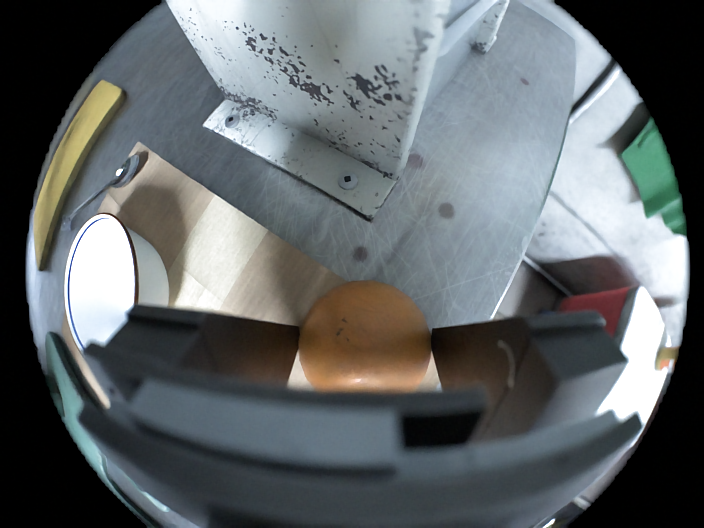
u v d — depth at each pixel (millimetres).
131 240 108
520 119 172
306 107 134
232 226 162
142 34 210
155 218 164
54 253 171
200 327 53
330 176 162
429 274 160
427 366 137
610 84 211
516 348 56
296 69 104
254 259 159
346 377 117
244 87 143
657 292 483
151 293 119
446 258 161
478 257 160
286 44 88
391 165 145
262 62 108
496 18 135
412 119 101
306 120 148
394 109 99
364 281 148
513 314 992
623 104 228
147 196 167
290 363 126
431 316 157
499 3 117
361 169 162
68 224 164
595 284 768
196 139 176
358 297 131
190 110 180
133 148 178
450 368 106
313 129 155
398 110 99
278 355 108
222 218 162
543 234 776
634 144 259
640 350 403
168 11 212
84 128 174
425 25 54
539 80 178
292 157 164
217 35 95
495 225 162
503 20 191
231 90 155
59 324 161
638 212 390
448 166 168
